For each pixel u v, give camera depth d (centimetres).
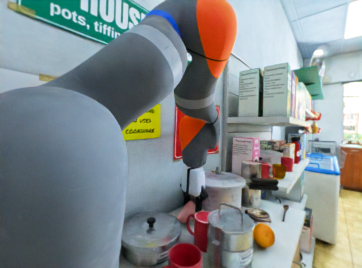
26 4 40.5
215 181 73.4
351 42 341.6
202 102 52.2
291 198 166.7
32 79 41.8
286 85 93.5
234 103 124.9
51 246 13.4
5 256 12.3
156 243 48.5
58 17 45.4
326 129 417.6
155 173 73.2
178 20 38.4
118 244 20.4
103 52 26.2
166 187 78.3
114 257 19.8
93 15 52.1
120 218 19.2
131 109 29.5
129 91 27.6
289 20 277.5
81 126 15.9
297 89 121.9
